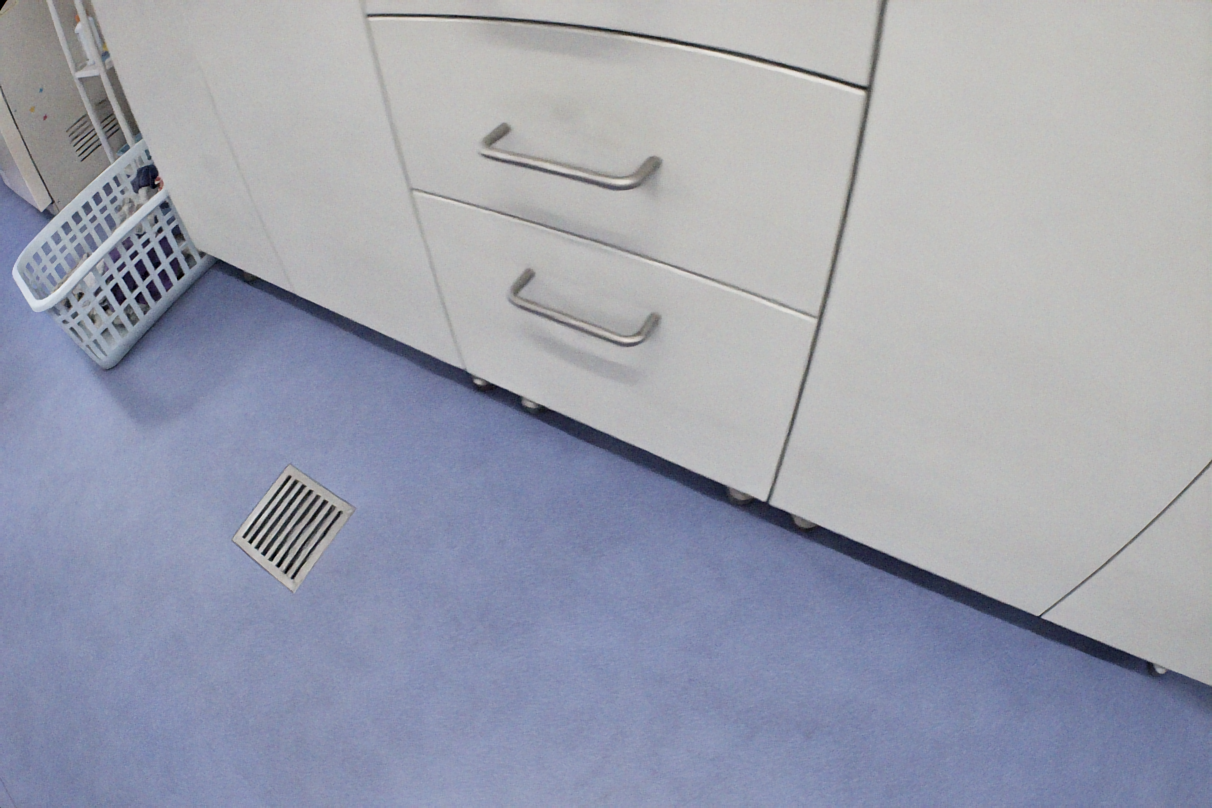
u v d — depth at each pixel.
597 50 0.389
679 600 0.764
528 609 0.764
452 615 0.761
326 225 0.731
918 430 0.499
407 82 0.488
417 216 0.631
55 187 1.393
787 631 0.732
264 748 0.649
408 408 0.948
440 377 0.979
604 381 0.682
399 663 0.724
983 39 0.257
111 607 0.750
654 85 0.391
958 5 0.251
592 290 0.582
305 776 0.632
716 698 0.690
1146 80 0.211
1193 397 0.314
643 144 0.433
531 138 0.478
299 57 0.519
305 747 0.655
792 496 0.664
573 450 0.894
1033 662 0.667
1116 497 0.417
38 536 0.818
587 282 0.577
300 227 0.768
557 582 0.784
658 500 0.844
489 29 0.411
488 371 0.793
